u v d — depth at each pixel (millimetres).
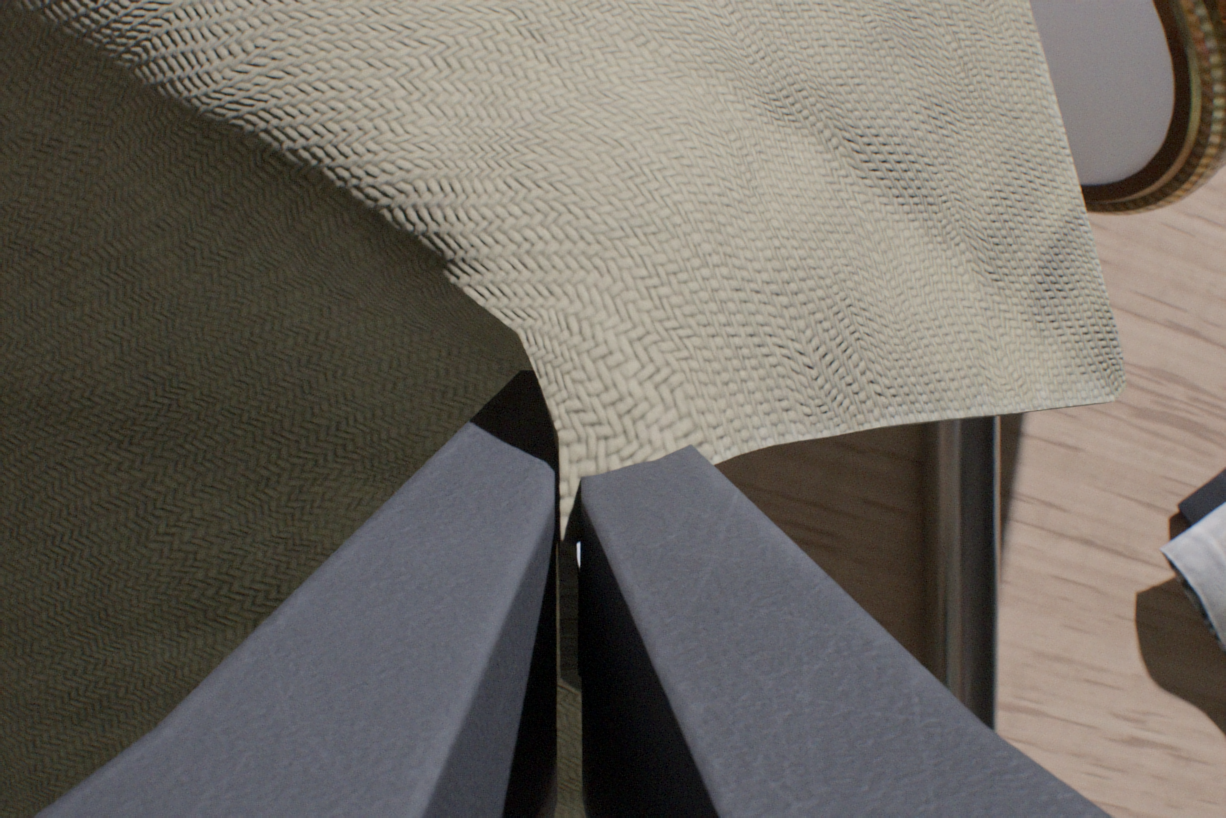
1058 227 169
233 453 143
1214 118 300
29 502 155
